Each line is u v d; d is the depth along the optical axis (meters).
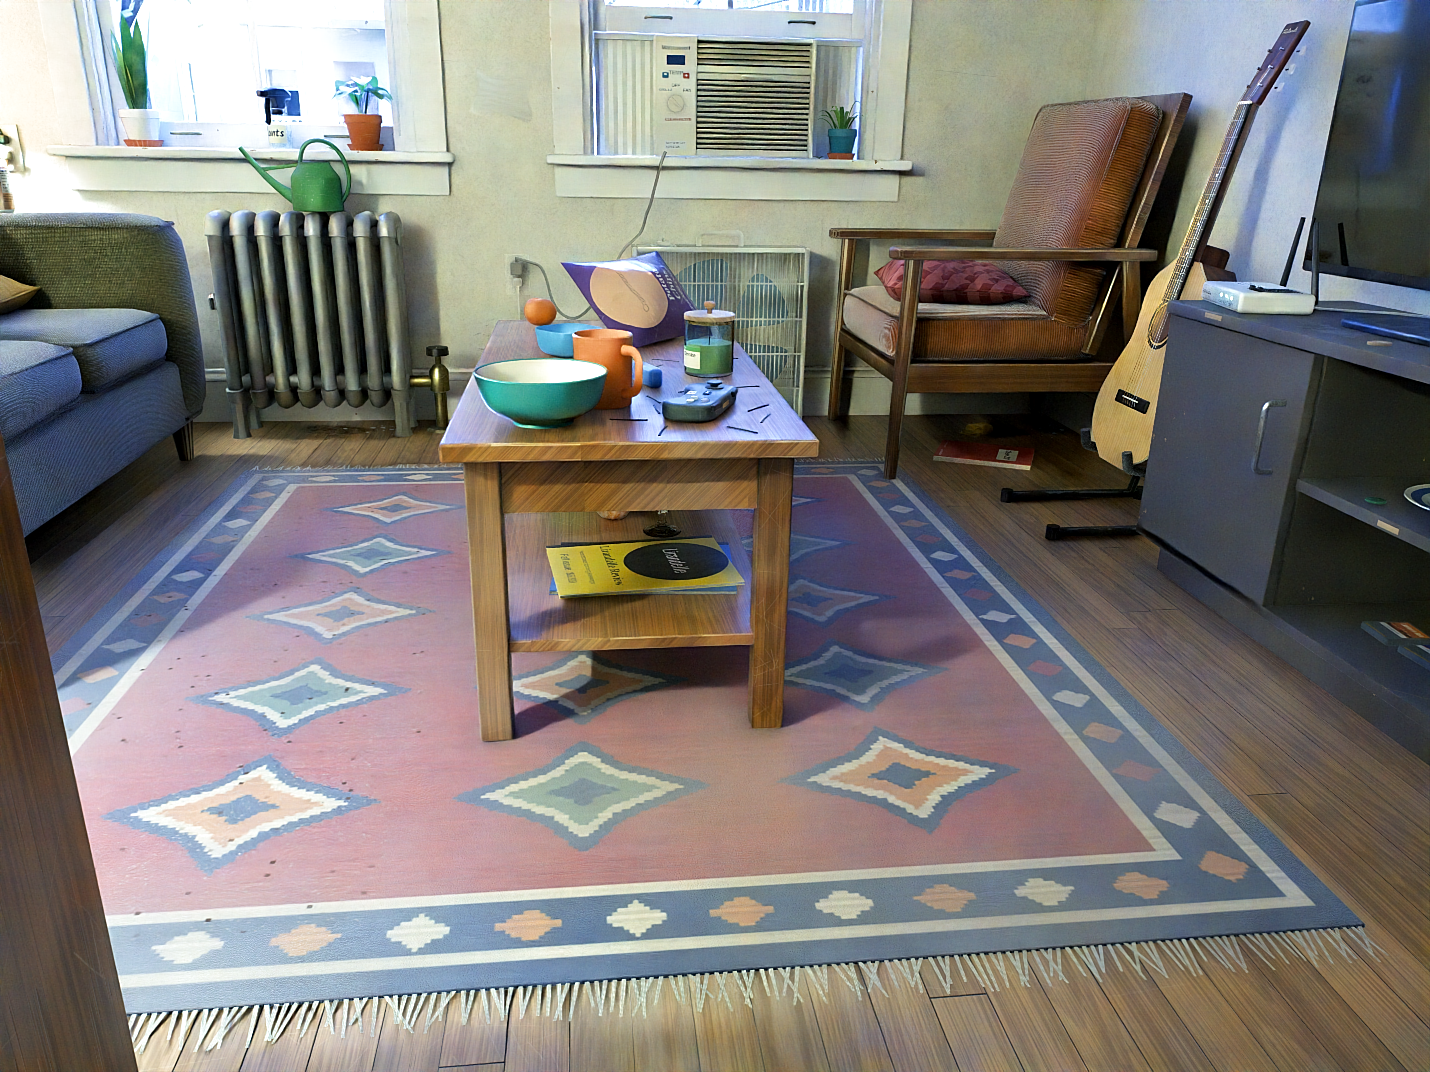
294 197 2.793
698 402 1.390
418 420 3.168
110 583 1.957
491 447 1.272
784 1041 0.974
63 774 0.431
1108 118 2.543
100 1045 0.458
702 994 1.024
